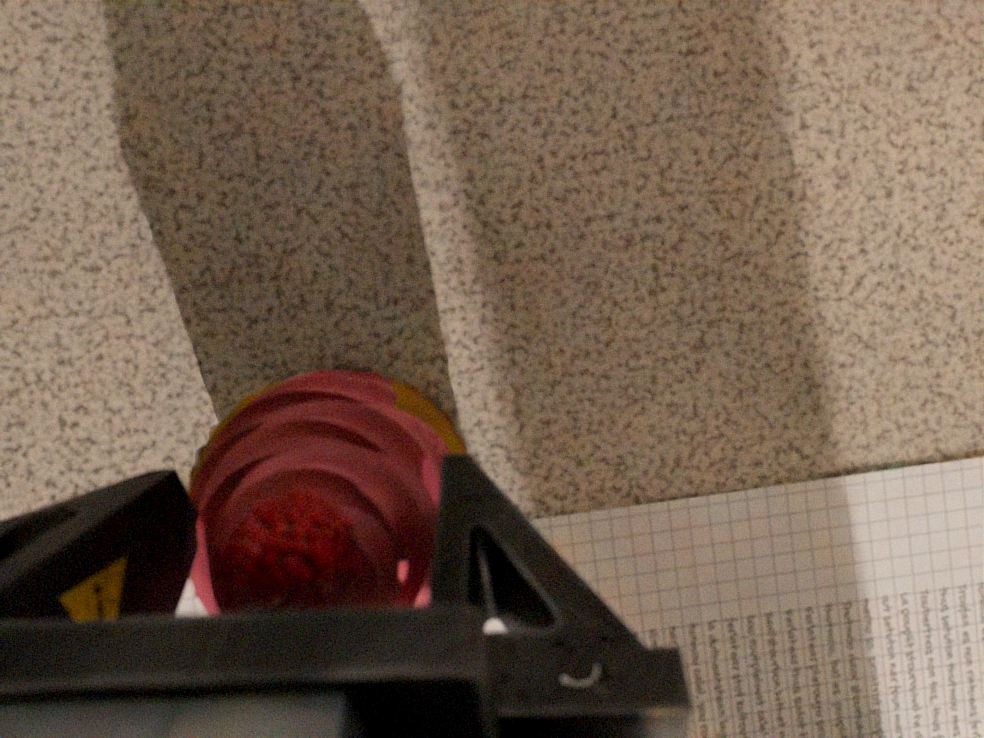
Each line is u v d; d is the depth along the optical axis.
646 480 0.182
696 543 0.182
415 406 0.149
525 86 0.175
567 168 0.176
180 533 0.125
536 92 0.175
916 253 0.180
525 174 0.176
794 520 0.183
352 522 0.115
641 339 0.179
